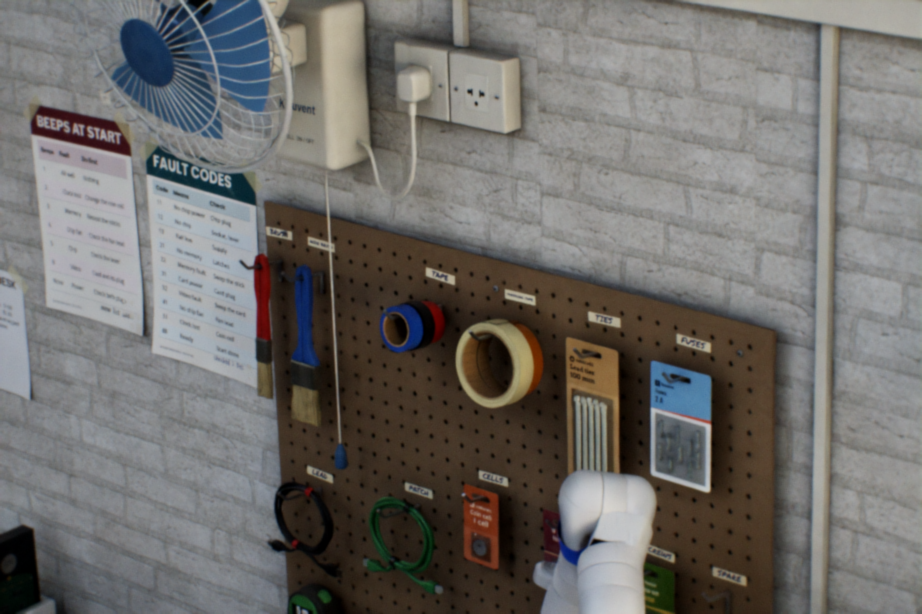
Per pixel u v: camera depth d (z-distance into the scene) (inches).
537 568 110.91
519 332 112.78
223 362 130.96
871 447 103.94
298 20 115.84
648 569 112.16
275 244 124.47
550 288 112.61
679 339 108.24
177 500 137.18
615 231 110.20
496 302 115.16
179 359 133.26
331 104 116.20
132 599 142.63
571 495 104.59
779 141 102.79
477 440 118.55
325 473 126.70
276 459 130.43
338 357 123.62
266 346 124.42
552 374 114.01
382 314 116.00
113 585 143.51
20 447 146.01
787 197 103.30
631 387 110.94
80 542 144.55
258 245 126.69
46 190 137.39
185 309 132.01
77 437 141.89
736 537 109.20
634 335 109.97
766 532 107.96
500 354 115.92
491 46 112.14
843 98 100.06
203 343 131.69
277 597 133.58
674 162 106.85
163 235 131.59
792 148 102.44
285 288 124.88
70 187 135.86
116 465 140.10
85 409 140.62
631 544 103.25
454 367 118.23
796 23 100.59
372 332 121.43
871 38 98.37
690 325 107.63
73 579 146.08
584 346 110.87
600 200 110.29
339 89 116.28
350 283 121.53
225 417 132.33
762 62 102.27
